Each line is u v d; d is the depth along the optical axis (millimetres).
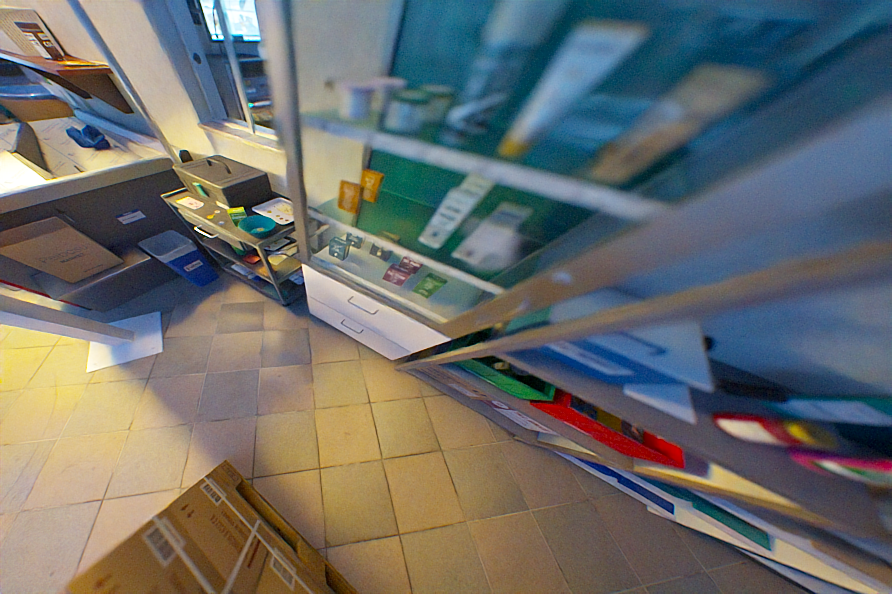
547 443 1021
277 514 938
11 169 1215
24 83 3510
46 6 964
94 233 1160
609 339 462
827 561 595
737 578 909
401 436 1158
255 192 982
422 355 1264
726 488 604
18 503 929
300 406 1220
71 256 999
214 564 602
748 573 920
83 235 979
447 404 1269
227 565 620
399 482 1040
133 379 1260
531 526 972
